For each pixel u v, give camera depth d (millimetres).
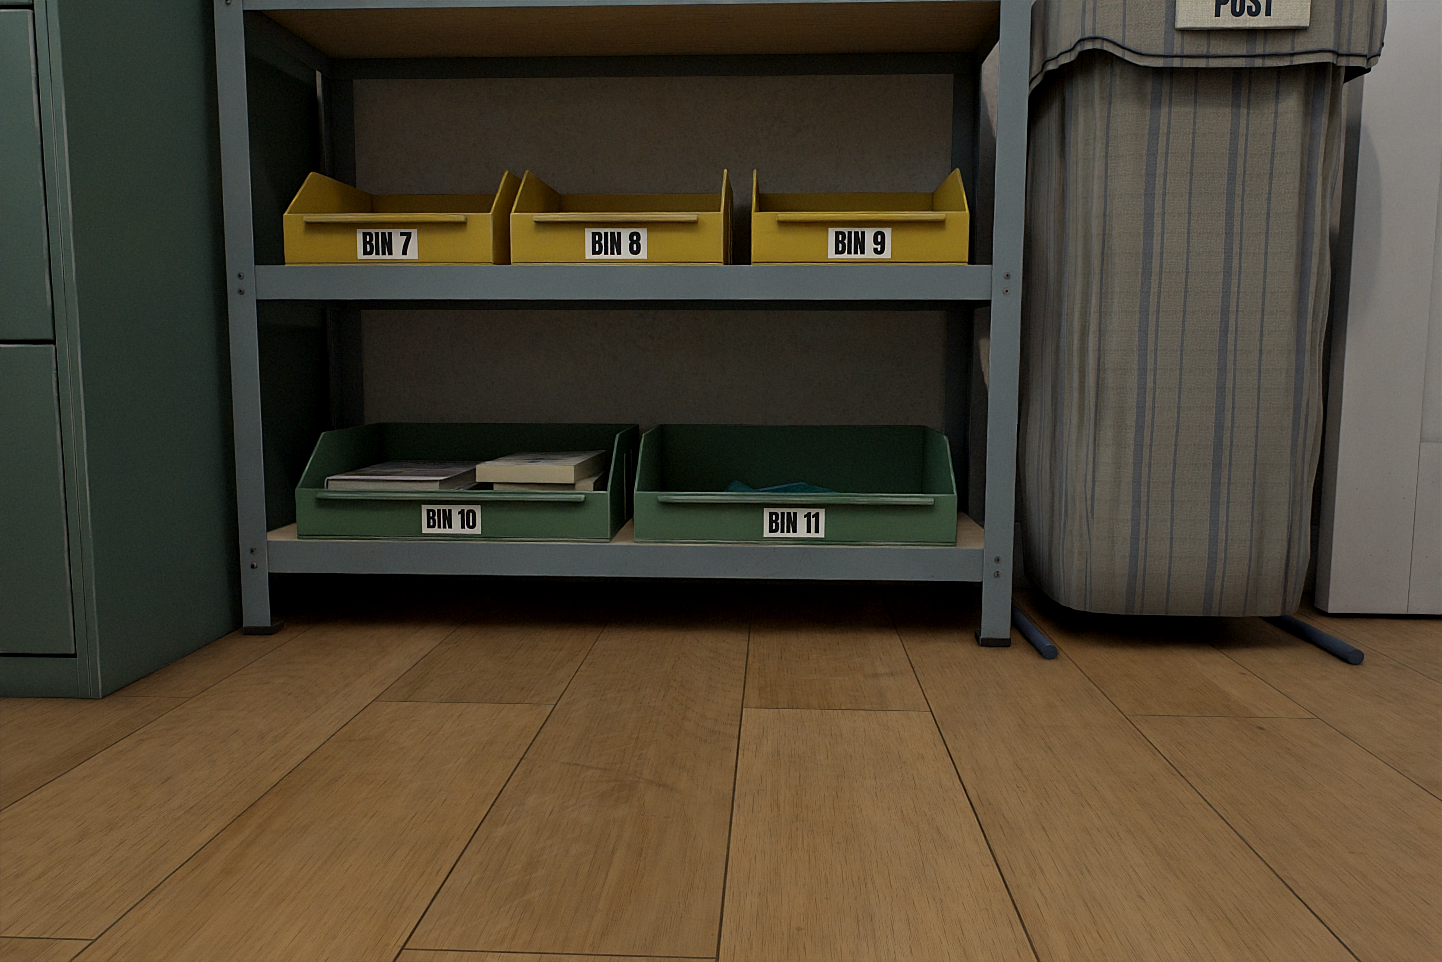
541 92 1686
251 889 749
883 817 868
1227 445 1301
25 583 1144
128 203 1196
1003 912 721
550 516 1404
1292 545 1324
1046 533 1445
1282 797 910
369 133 1706
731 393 1724
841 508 1385
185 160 1311
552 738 1044
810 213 1345
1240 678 1243
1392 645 1386
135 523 1215
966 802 898
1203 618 1525
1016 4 1287
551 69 1656
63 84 1086
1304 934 695
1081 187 1307
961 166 1646
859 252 1347
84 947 676
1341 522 1509
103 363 1154
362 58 1668
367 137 1707
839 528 1388
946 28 1506
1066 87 1332
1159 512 1321
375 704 1143
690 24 1491
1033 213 1508
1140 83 1261
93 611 1146
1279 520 1311
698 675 1249
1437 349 1490
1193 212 1272
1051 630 1456
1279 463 1306
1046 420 1435
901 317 1698
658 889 751
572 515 1403
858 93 1663
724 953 671
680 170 1689
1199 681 1231
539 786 928
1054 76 1374
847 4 1404
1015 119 1301
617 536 1454
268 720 1092
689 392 1727
